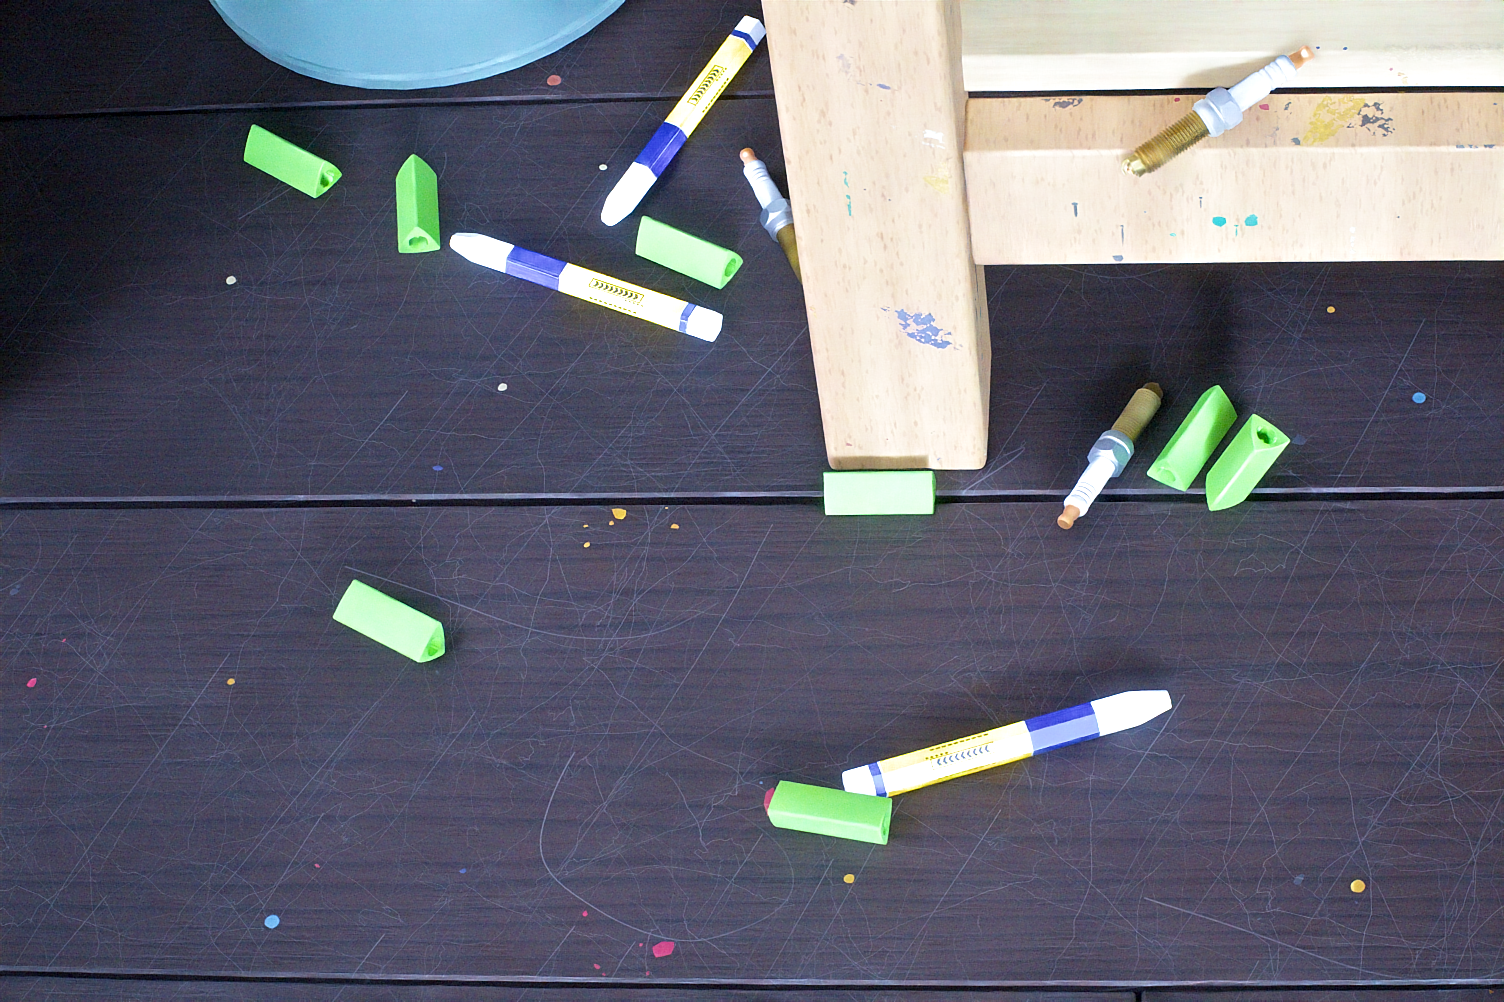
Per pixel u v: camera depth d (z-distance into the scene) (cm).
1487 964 127.1
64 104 160.0
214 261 153.3
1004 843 132.2
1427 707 133.8
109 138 158.3
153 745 138.7
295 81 159.2
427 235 151.5
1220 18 131.0
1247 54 129.9
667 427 145.4
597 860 133.6
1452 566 137.4
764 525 142.0
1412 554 138.0
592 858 133.7
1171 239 133.4
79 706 140.1
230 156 156.9
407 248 152.0
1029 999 128.3
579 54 158.4
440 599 141.4
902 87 126.0
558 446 145.4
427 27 154.4
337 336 150.0
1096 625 137.5
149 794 137.3
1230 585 138.0
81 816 137.1
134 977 133.0
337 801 136.3
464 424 146.5
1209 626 137.0
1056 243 134.1
